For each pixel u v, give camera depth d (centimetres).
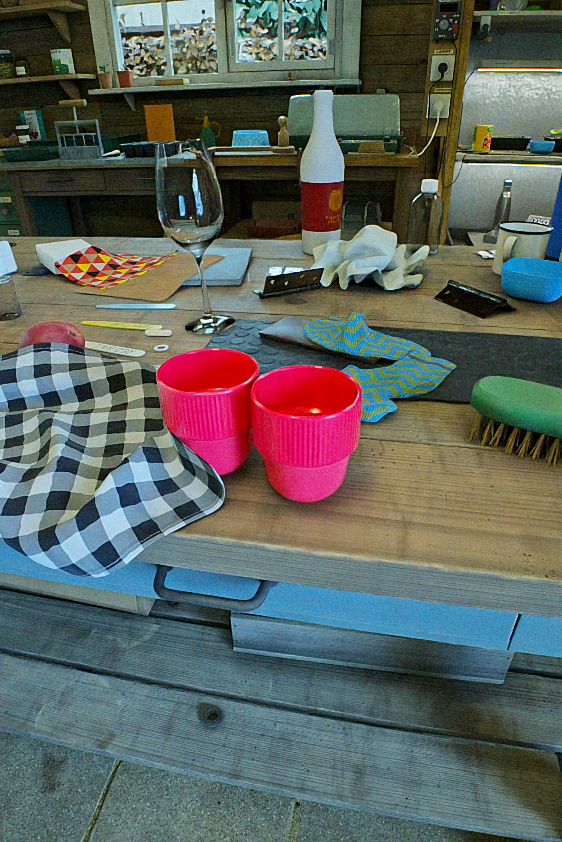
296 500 39.5
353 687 85.4
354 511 39.7
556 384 55.1
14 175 242.7
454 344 64.3
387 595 37.2
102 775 96.0
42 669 89.0
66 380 53.2
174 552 39.2
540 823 67.5
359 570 36.4
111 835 87.5
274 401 41.3
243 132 244.1
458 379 56.5
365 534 37.6
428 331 67.9
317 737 78.7
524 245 84.1
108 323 73.3
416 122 248.1
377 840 86.3
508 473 43.1
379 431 48.9
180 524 38.5
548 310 74.8
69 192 242.7
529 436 44.0
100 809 91.2
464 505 40.0
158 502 40.6
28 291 87.7
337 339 61.8
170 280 86.3
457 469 43.8
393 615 46.4
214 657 90.7
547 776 72.5
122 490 39.5
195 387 45.1
